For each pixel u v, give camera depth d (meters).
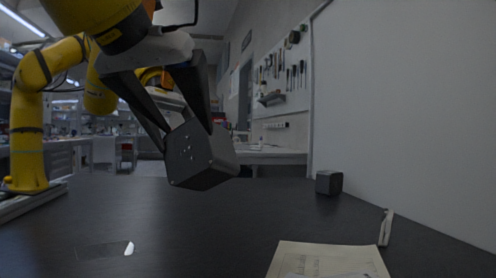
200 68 0.239
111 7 0.157
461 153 0.471
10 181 0.578
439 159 0.547
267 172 2.772
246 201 0.885
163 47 0.214
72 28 0.159
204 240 0.539
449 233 0.482
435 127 0.563
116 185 1.014
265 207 0.815
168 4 4.786
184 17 5.495
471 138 0.439
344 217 0.703
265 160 1.601
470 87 0.433
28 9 3.794
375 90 0.838
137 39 0.208
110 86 0.279
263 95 2.597
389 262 0.409
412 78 0.645
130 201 0.798
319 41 1.283
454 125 0.495
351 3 0.939
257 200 0.902
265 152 1.621
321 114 1.286
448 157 0.515
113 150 4.279
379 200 0.802
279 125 2.333
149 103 0.320
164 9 5.012
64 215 0.585
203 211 0.751
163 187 1.044
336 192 0.969
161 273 0.385
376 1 0.770
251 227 0.632
